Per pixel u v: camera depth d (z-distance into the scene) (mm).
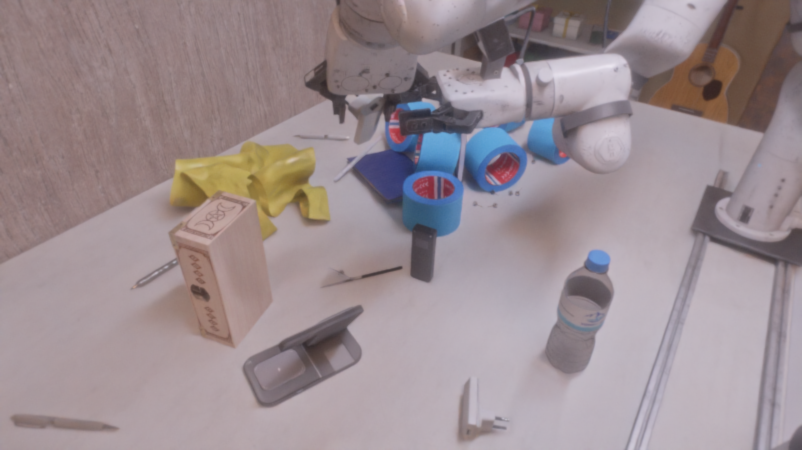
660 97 2654
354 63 519
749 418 648
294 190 1019
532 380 685
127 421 623
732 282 849
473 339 739
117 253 868
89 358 696
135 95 929
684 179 1105
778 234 898
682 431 631
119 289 801
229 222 626
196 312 693
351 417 635
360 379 680
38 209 859
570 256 891
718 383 689
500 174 1061
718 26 2403
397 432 621
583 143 645
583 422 638
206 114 1075
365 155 1112
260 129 1222
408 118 605
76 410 633
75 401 643
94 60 847
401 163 1091
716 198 1002
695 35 605
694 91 2556
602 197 1042
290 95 1265
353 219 961
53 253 864
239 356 705
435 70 1582
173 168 1055
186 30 966
